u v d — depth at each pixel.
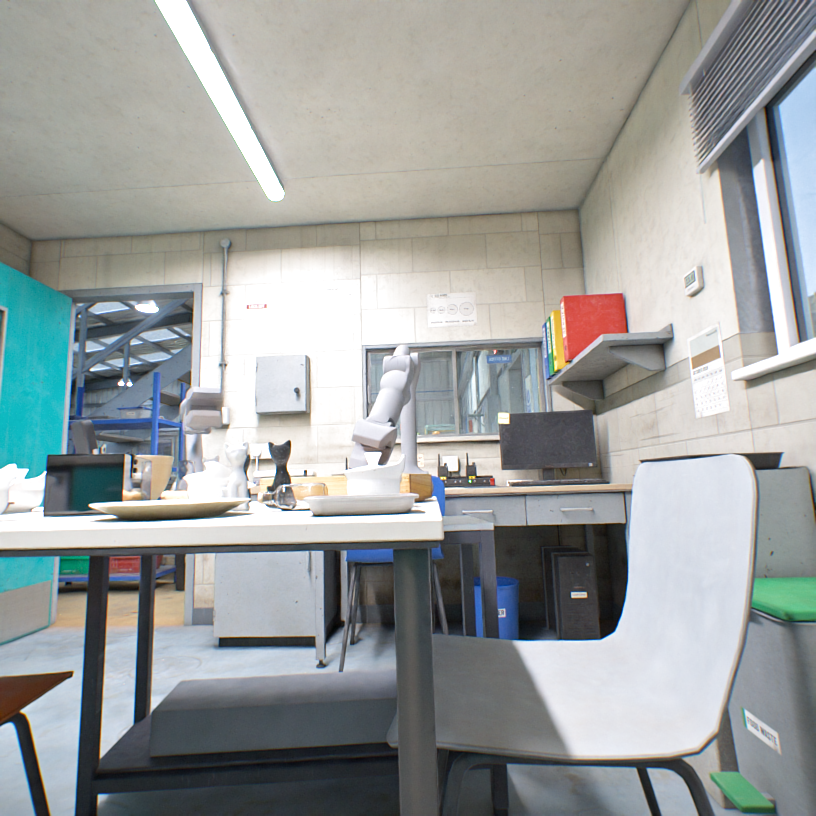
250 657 2.341
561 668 0.903
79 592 3.968
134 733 1.325
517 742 0.634
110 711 1.811
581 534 2.860
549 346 2.795
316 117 2.290
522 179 2.812
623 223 2.452
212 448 3.063
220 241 3.222
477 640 1.033
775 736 1.008
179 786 1.148
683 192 1.882
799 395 1.332
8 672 2.234
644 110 2.180
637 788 1.278
